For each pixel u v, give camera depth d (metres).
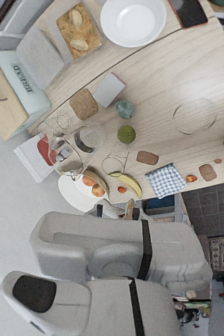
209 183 0.458
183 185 0.485
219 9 0.286
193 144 0.405
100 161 0.566
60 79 0.419
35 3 0.271
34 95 0.421
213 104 0.321
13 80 0.357
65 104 0.468
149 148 0.465
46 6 0.417
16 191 0.525
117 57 0.335
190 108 0.351
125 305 0.060
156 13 0.223
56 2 0.266
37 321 0.053
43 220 0.155
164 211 1.217
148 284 0.076
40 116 0.500
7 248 0.427
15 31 0.343
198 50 0.260
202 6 0.187
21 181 0.554
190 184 0.488
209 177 0.438
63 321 0.052
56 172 0.721
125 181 0.535
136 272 0.125
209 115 0.341
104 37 0.310
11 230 0.463
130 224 0.170
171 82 0.330
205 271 0.114
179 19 0.225
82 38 0.311
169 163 0.471
